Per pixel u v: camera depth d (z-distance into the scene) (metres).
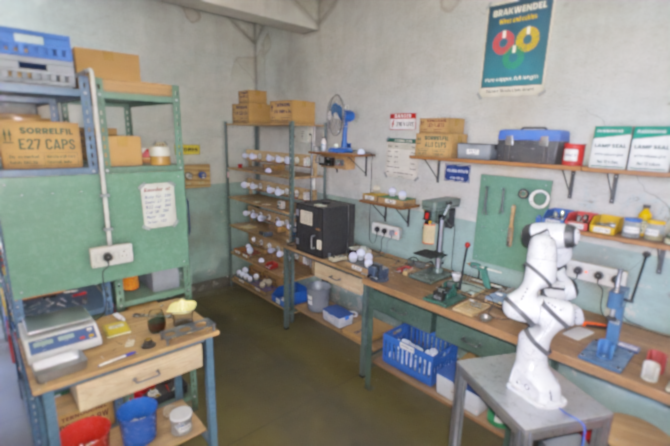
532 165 2.166
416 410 2.622
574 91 2.168
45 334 1.718
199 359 1.928
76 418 2.136
